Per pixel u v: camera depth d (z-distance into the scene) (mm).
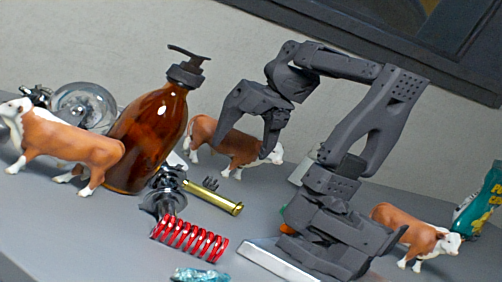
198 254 1184
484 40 2339
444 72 2158
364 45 1971
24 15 1526
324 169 1312
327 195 1320
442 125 2278
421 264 1651
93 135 1197
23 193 1129
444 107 2247
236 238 1330
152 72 1727
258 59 1850
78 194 1208
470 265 1812
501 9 2333
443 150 2332
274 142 1495
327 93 2004
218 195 1428
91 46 1627
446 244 1533
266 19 1809
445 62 2120
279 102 1445
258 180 1724
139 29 1663
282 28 1843
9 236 988
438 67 2115
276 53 1868
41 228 1049
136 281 1023
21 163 1172
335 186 1318
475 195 1985
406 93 1309
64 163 1201
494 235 2234
